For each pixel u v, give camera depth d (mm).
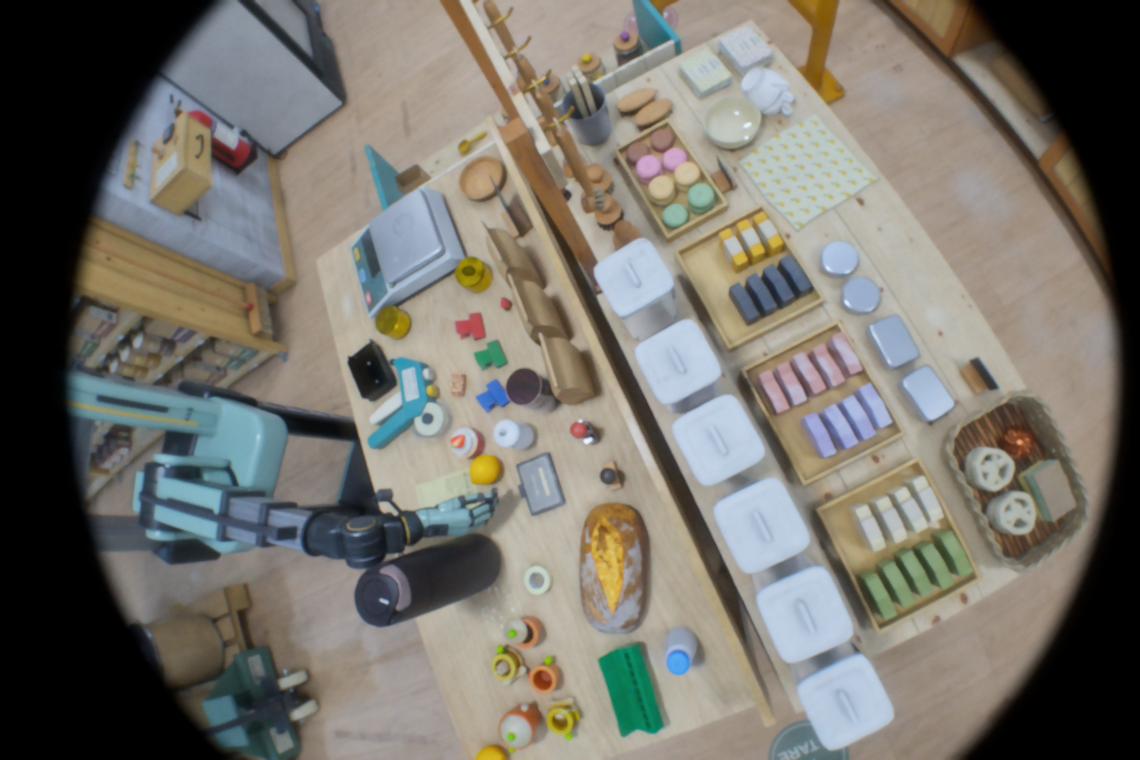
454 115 2402
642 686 805
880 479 876
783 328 1015
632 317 882
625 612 811
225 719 1549
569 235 865
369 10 2828
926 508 820
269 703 1653
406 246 1082
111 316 1615
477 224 1149
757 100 1075
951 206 1691
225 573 2213
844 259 978
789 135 1095
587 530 875
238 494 820
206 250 1981
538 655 910
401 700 1850
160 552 1021
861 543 886
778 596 644
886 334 924
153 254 1772
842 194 1035
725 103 1117
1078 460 1402
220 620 2000
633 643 844
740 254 1009
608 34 2263
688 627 853
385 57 2661
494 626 943
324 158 2603
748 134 1113
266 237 2361
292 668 2009
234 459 1015
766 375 946
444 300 1129
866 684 590
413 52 2603
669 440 906
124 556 2476
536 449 996
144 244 1723
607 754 838
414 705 1832
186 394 1074
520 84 1004
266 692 1796
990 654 1364
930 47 1826
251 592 2148
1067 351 1481
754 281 993
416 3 2710
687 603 862
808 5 1585
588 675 879
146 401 866
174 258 1871
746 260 1007
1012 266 1591
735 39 1146
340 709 1909
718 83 1149
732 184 1072
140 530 963
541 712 885
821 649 614
